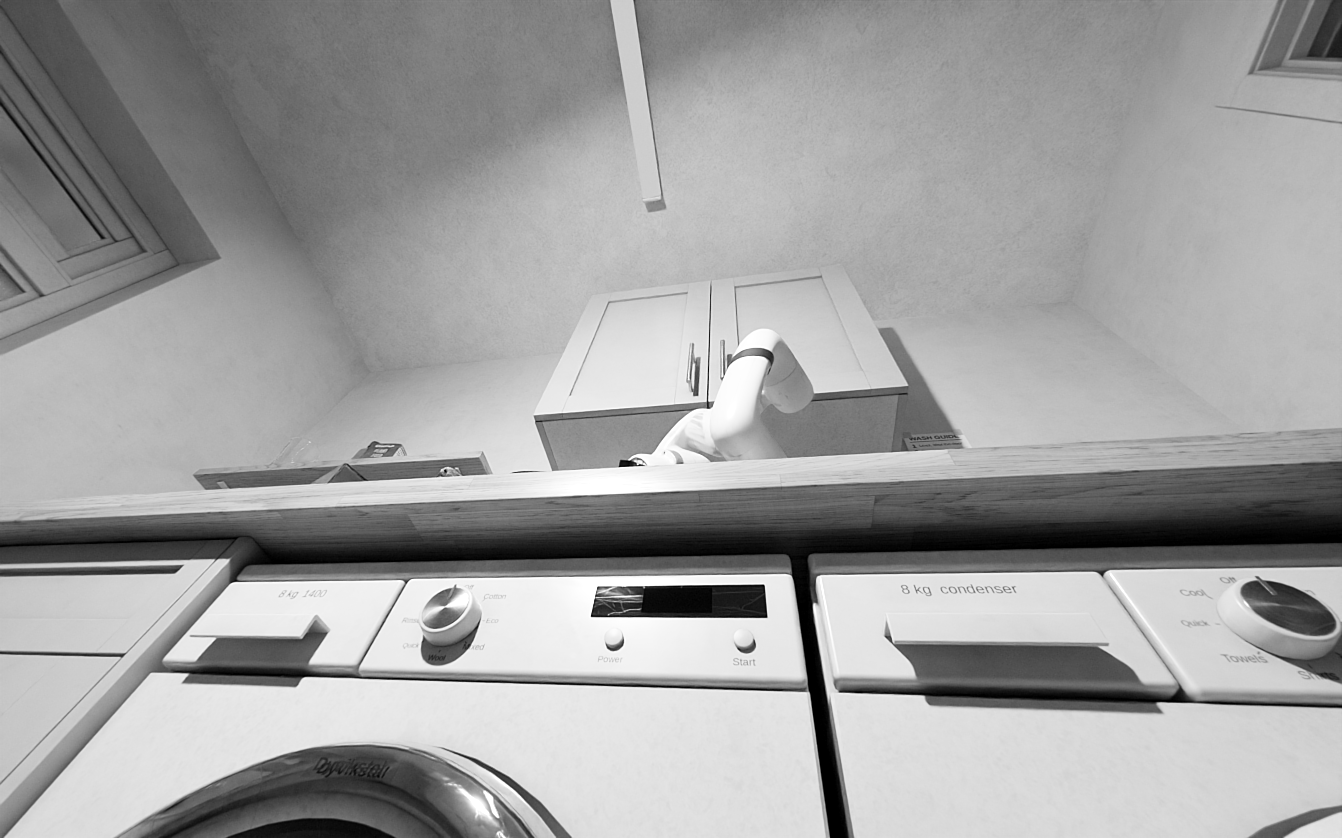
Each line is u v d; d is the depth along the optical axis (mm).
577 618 452
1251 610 344
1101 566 412
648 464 881
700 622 429
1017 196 1654
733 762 345
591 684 411
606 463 1250
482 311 2120
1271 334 1145
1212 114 1245
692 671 396
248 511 576
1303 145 1054
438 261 2015
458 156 1781
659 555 537
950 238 1750
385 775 331
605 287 1997
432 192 1863
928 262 1804
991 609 395
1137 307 1523
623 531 522
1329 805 280
